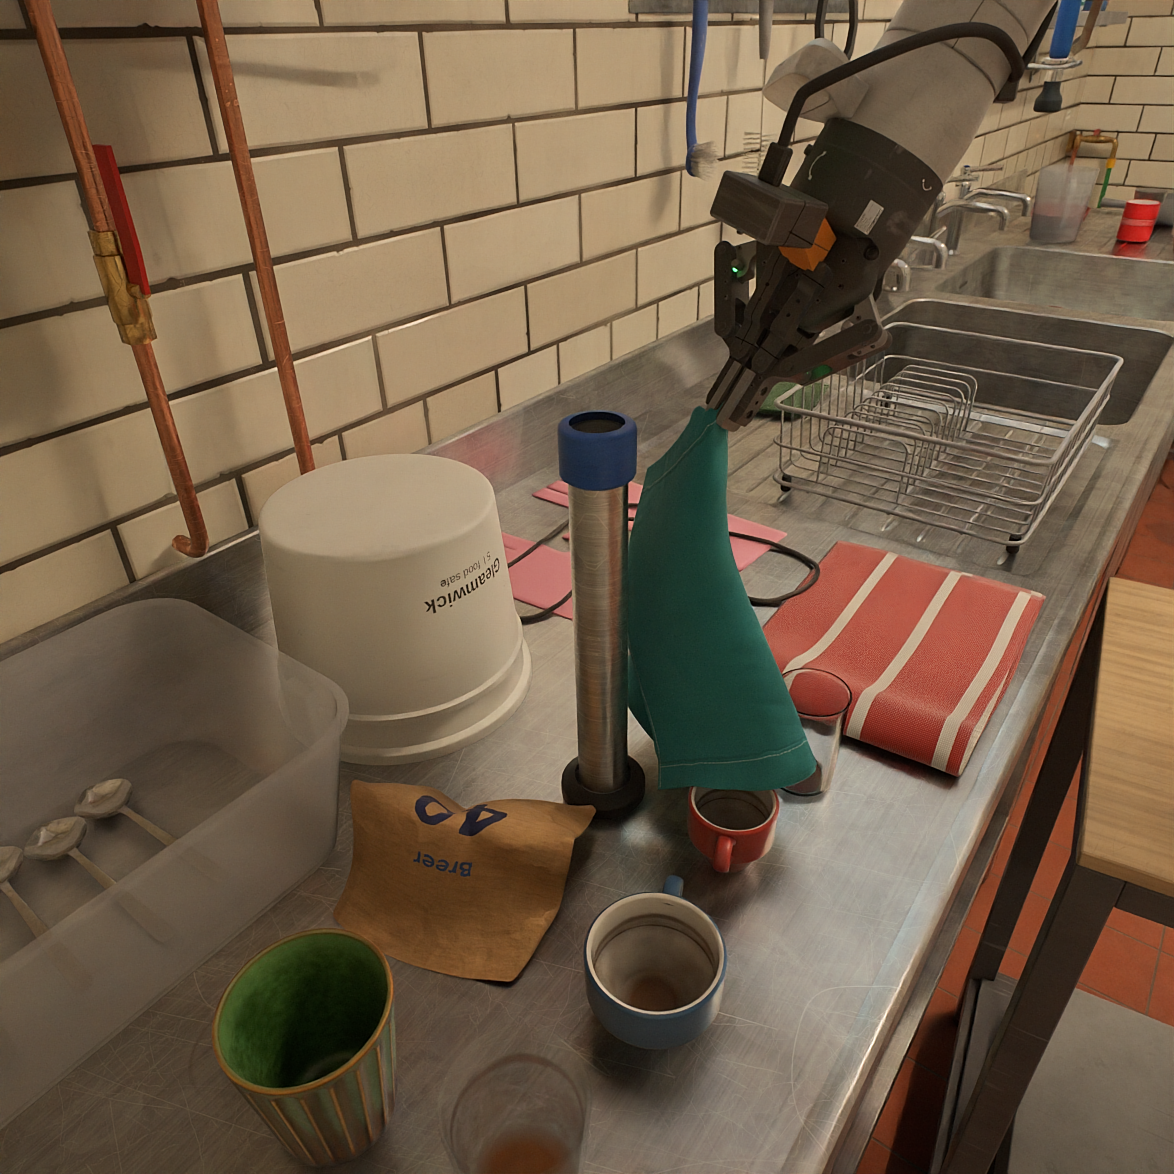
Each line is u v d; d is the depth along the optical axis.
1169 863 0.656
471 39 0.885
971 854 0.643
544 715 0.757
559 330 1.145
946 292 2.061
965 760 0.686
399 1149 0.464
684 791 0.678
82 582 0.733
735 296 0.532
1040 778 1.130
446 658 0.688
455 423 1.040
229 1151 0.465
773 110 1.416
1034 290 2.318
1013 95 0.467
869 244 0.478
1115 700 0.814
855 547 0.976
